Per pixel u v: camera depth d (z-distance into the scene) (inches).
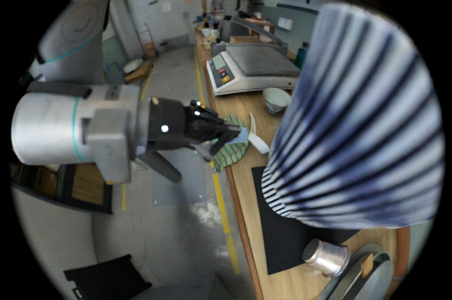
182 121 5.91
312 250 6.33
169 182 44.14
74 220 24.37
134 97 4.12
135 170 46.82
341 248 5.47
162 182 44.11
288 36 22.08
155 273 28.35
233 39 19.87
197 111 7.68
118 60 65.13
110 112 3.16
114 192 41.99
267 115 13.71
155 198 41.29
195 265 31.22
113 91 3.63
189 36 105.33
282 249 7.65
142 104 4.98
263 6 22.79
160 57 105.35
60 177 17.22
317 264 5.37
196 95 66.31
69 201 18.09
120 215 37.69
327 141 2.17
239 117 13.58
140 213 38.83
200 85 70.87
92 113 2.94
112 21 37.61
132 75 74.30
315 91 2.28
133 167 47.39
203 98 64.78
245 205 9.57
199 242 35.15
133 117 4.08
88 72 3.14
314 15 11.47
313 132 2.56
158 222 37.76
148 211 39.39
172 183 43.97
